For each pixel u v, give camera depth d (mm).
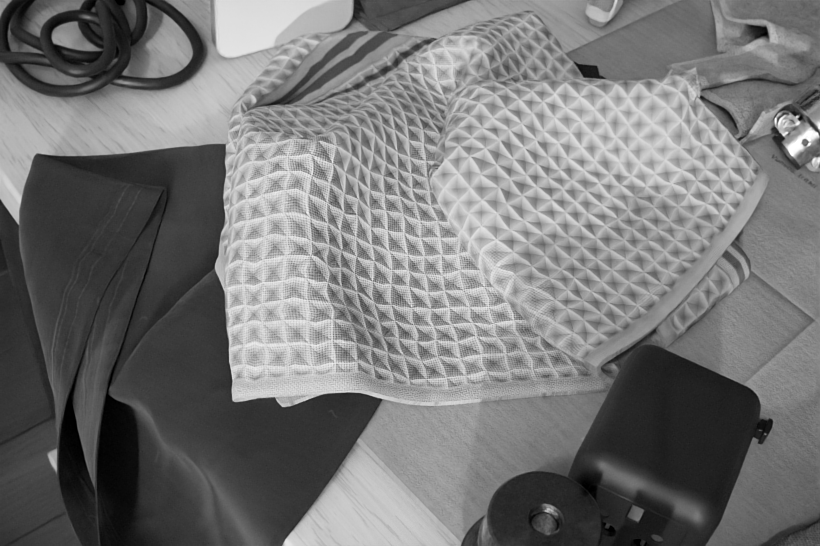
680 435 318
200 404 371
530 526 286
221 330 385
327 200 391
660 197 436
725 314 424
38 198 427
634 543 326
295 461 356
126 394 375
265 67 473
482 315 408
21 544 1105
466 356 393
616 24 575
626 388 331
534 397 386
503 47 488
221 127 483
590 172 438
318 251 380
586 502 293
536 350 398
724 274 421
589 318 388
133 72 507
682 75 445
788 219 468
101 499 381
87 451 378
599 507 320
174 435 368
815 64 518
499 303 411
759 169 448
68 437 403
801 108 473
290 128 436
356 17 553
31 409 1230
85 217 425
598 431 320
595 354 374
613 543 329
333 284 378
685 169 441
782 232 462
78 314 398
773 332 419
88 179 431
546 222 417
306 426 366
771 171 491
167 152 459
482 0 578
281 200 384
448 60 486
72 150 463
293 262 375
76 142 467
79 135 471
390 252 410
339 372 359
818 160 485
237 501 353
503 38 493
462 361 392
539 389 385
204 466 363
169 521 389
